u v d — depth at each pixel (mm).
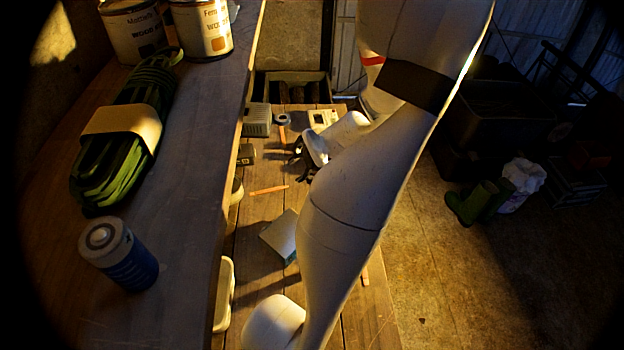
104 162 235
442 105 224
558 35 2401
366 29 225
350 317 662
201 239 237
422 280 1549
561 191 1840
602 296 1496
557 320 1409
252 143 1039
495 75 2346
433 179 2065
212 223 248
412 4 199
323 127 1078
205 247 232
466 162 1864
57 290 192
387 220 276
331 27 2187
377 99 412
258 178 929
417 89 227
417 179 2055
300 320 359
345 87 2671
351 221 256
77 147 297
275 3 1987
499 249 1705
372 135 261
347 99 2682
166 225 242
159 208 253
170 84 340
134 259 181
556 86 2792
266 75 2179
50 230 226
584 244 1754
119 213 246
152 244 229
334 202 257
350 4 2108
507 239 1757
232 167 306
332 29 2195
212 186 275
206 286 211
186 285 209
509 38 2417
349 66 2511
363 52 277
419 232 1756
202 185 275
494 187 1581
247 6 624
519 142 1805
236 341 608
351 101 2664
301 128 1115
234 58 450
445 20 197
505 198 1598
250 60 453
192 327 190
